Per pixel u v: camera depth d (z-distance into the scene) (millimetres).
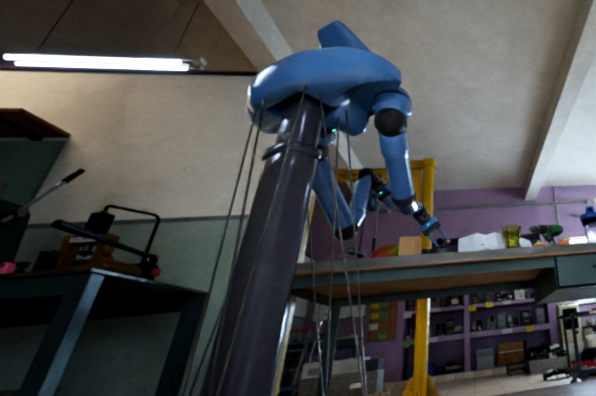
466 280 1936
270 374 914
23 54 2580
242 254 1019
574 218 7535
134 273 1400
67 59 2617
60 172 1816
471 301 6897
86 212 1757
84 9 3046
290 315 1790
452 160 6210
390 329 5999
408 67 4093
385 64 1271
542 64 4303
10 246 1394
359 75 1211
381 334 5939
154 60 2728
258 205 1077
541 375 4857
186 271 1719
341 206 1560
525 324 6470
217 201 1886
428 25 3602
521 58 4172
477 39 3839
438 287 2037
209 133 2042
